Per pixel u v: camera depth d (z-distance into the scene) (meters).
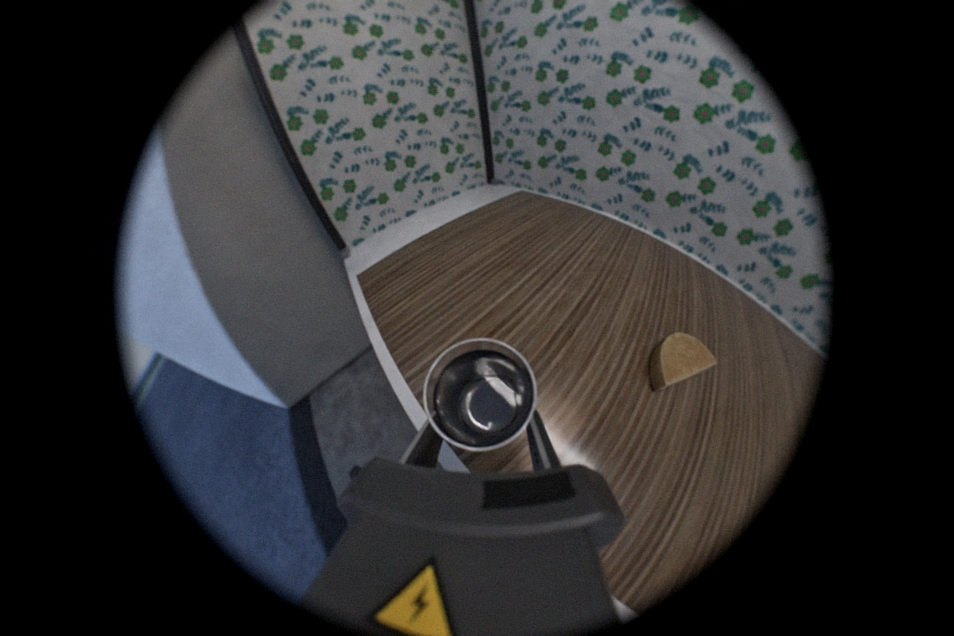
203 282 0.255
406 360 0.245
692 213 0.254
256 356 0.521
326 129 0.289
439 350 0.251
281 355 0.635
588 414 0.161
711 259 0.253
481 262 0.372
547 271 0.328
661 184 0.289
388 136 0.416
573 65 0.236
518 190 0.677
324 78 0.195
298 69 0.139
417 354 0.250
